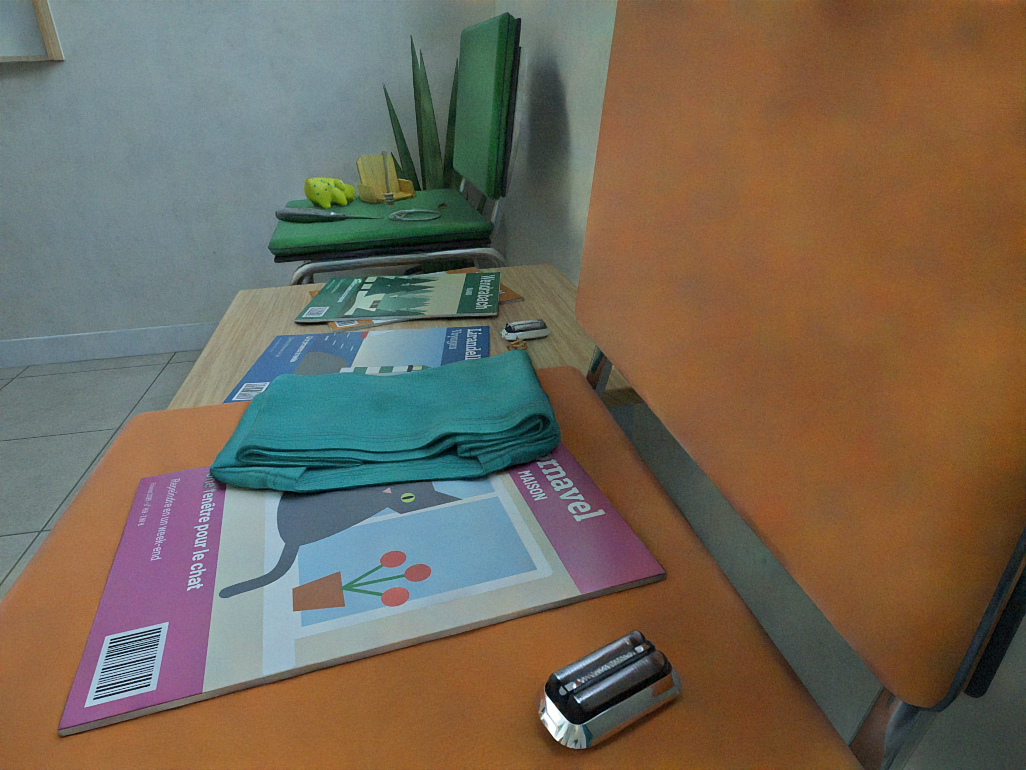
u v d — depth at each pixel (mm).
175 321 2005
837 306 267
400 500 432
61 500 1321
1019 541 206
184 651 324
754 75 327
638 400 750
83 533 422
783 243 302
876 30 248
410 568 372
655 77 440
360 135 1885
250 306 1061
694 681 303
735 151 343
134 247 1904
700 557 380
